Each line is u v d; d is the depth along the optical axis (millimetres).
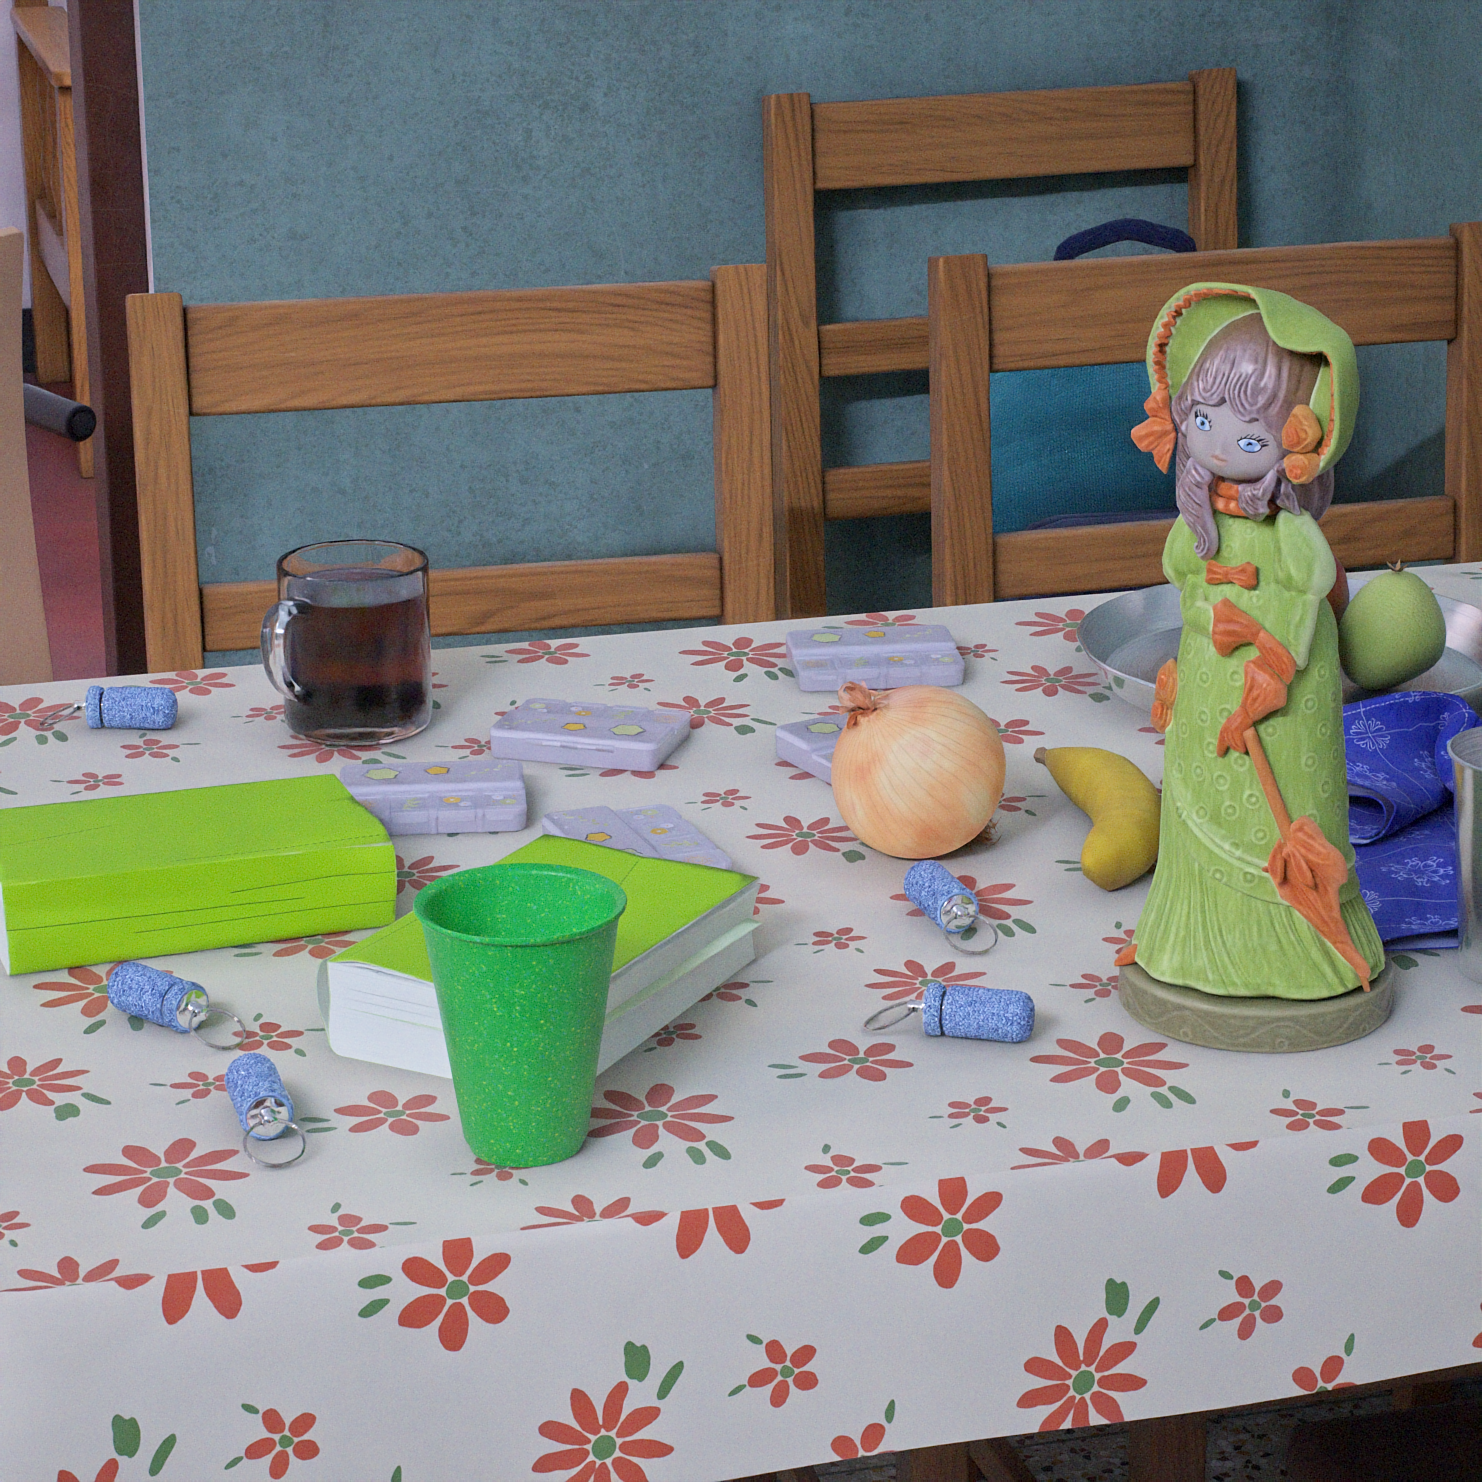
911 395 3131
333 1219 1540
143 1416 1498
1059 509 2862
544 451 3062
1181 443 1672
